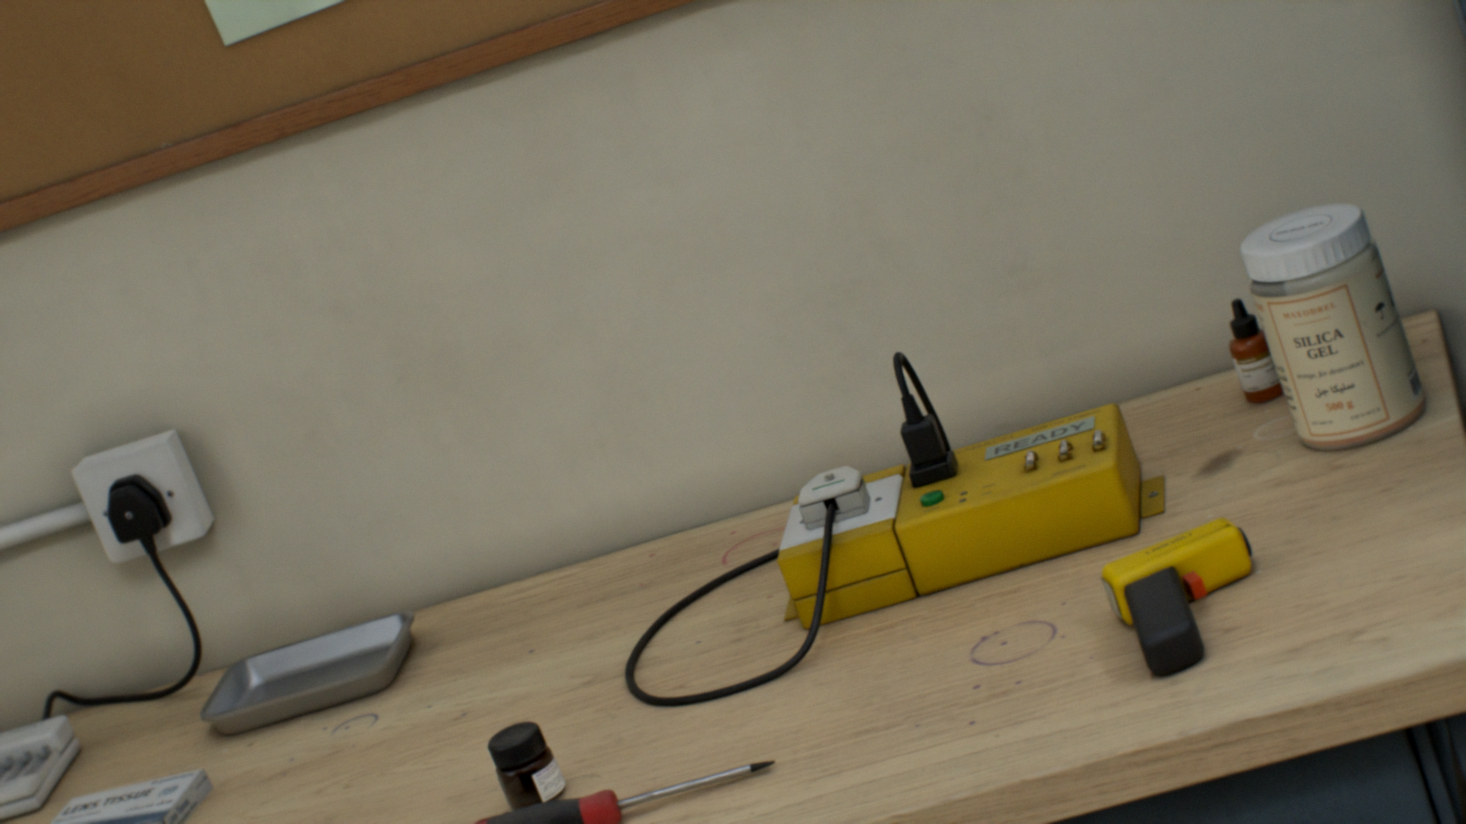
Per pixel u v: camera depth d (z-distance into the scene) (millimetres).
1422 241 2672
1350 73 2633
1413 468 2396
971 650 2373
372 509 2859
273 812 2558
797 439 2792
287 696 2717
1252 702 2135
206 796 2641
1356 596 2228
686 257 2749
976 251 2718
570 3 2676
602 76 2705
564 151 2730
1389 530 2310
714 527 2808
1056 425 2559
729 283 2752
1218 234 2690
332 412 2833
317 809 2532
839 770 2262
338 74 2719
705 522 2827
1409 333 2653
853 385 2770
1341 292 2432
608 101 2712
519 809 2314
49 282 2823
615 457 2816
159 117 2750
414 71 2704
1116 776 2143
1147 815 2183
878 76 2679
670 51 2692
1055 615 2378
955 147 2691
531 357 2795
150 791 2642
